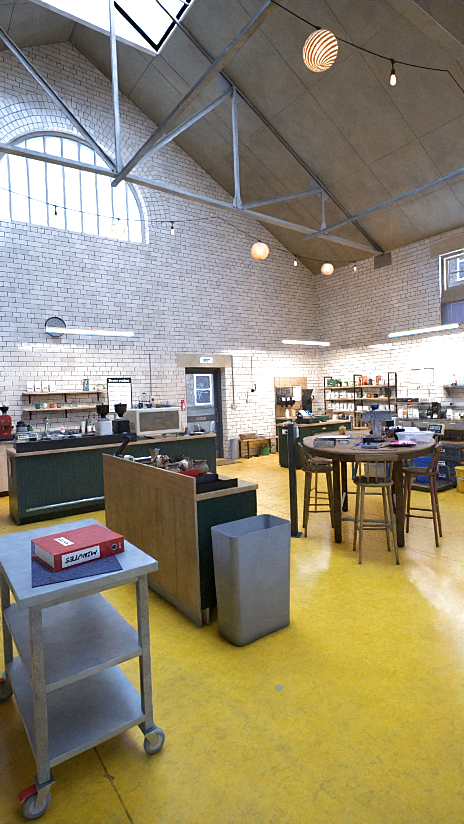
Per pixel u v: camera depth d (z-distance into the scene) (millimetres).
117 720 1872
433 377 9551
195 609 2985
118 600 3411
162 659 2627
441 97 6841
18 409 7921
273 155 9046
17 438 7398
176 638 2848
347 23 6404
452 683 2321
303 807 1662
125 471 3909
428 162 7910
